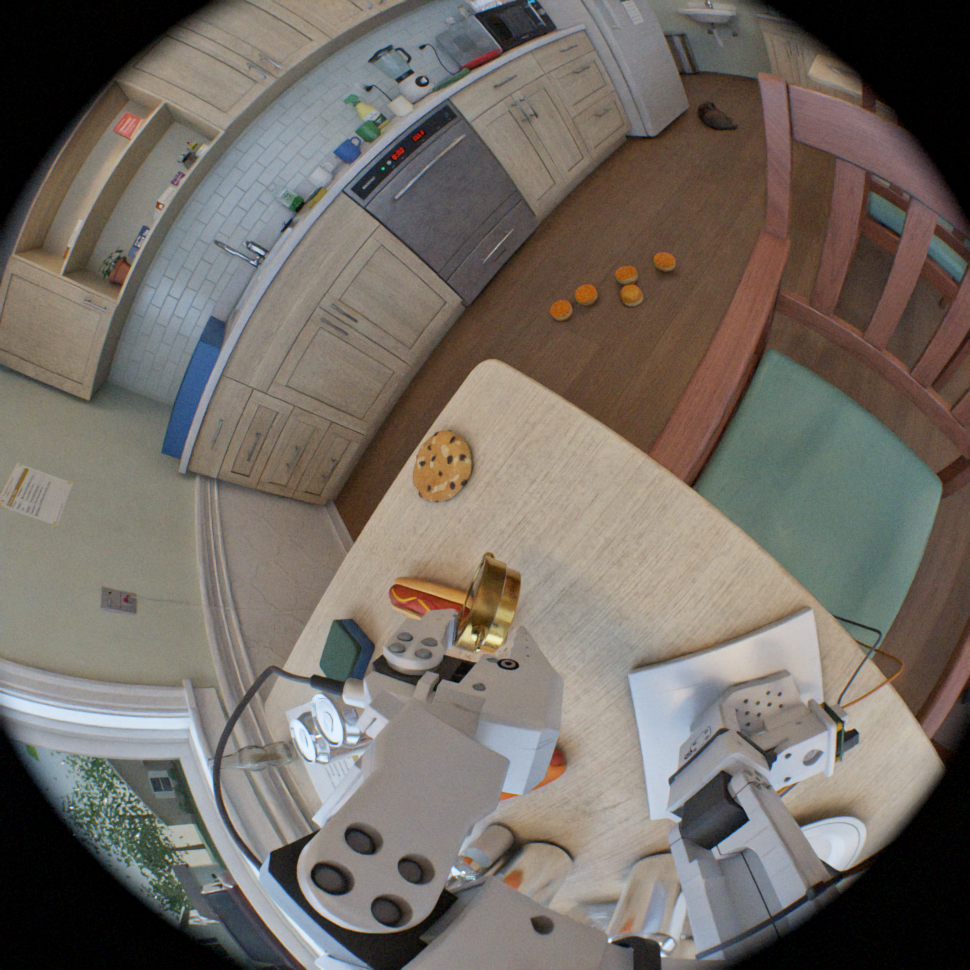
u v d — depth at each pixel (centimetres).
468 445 38.2
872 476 28.7
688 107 103.0
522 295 139.4
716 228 93.1
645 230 112.0
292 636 89.2
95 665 28.7
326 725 23.3
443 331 158.4
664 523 25.2
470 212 117.2
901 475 24.5
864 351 26.1
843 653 13.1
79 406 64.0
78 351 55.0
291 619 94.8
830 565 31.3
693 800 8.9
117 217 47.7
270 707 52.3
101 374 74.6
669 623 22.9
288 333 105.1
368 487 162.9
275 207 104.0
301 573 117.1
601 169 134.5
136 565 58.8
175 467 100.9
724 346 30.2
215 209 84.3
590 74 81.4
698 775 10.1
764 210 79.8
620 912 8.3
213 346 88.6
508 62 66.2
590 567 27.8
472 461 37.3
